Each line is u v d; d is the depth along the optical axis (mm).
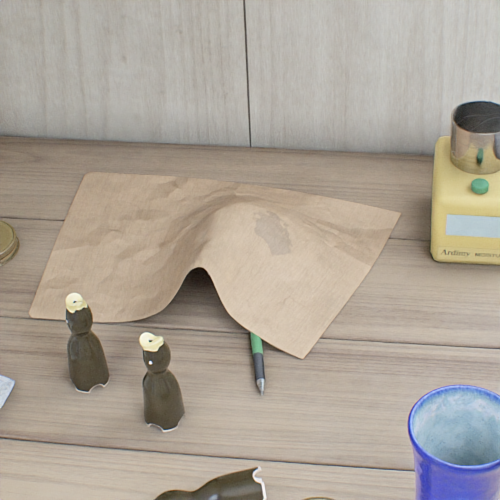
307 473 1040
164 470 1049
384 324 1183
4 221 1312
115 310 1212
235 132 1428
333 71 1358
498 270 1238
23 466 1058
